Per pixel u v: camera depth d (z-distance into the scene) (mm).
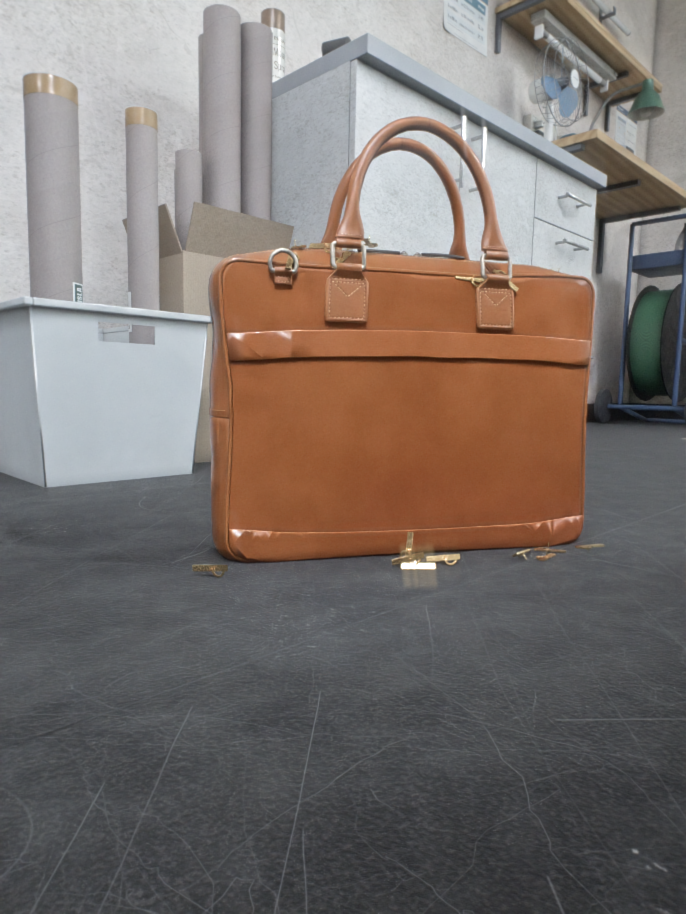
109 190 1454
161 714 320
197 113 1592
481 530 649
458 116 1588
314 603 487
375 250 625
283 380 580
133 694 340
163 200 1549
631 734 310
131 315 1034
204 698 337
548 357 649
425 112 1498
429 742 299
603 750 296
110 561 589
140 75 1479
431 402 621
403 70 1385
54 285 997
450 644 414
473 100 1573
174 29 1528
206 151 1337
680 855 229
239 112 1346
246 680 358
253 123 1376
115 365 1032
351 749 292
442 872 219
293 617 457
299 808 251
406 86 1443
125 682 353
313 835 236
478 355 627
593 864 224
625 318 3173
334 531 608
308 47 1818
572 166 1961
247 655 391
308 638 419
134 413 1069
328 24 1862
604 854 229
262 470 585
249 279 568
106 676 360
